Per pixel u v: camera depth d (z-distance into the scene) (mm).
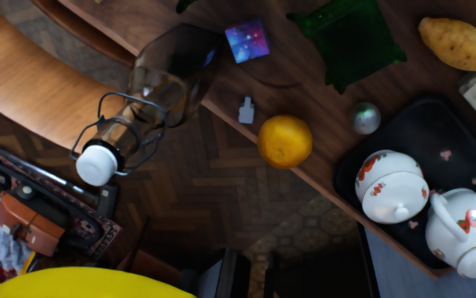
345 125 428
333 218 1532
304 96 411
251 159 1384
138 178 1524
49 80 438
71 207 1665
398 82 383
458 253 402
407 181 369
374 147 439
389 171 382
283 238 1652
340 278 1502
